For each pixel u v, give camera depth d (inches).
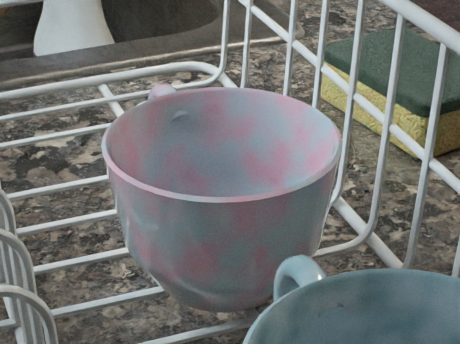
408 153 20.17
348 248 15.65
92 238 17.54
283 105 14.77
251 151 15.28
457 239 17.44
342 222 17.97
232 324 13.95
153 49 24.70
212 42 25.03
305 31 26.12
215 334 13.87
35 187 19.10
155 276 13.47
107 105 22.24
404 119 19.92
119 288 16.24
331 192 13.42
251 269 12.96
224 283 13.06
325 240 17.46
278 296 11.78
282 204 12.47
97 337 15.13
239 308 13.87
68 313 14.23
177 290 13.49
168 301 15.94
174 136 15.05
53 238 17.54
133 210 12.92
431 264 16.78
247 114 15.08
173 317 15.58
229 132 15.24
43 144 20.64
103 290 16.19
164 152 15.03
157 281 13.68
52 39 30.74
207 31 25.87
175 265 13.03
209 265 12.87
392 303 10.99
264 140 15.13
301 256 11.34
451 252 17.09
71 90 22.97
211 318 15.55
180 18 30.92
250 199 12.25
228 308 13.80
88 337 15.12
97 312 15.68
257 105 14.99
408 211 18.28
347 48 21.81
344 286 10.83
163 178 15.15
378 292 10.94
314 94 16.99
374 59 21.28
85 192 18.93
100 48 24.93
